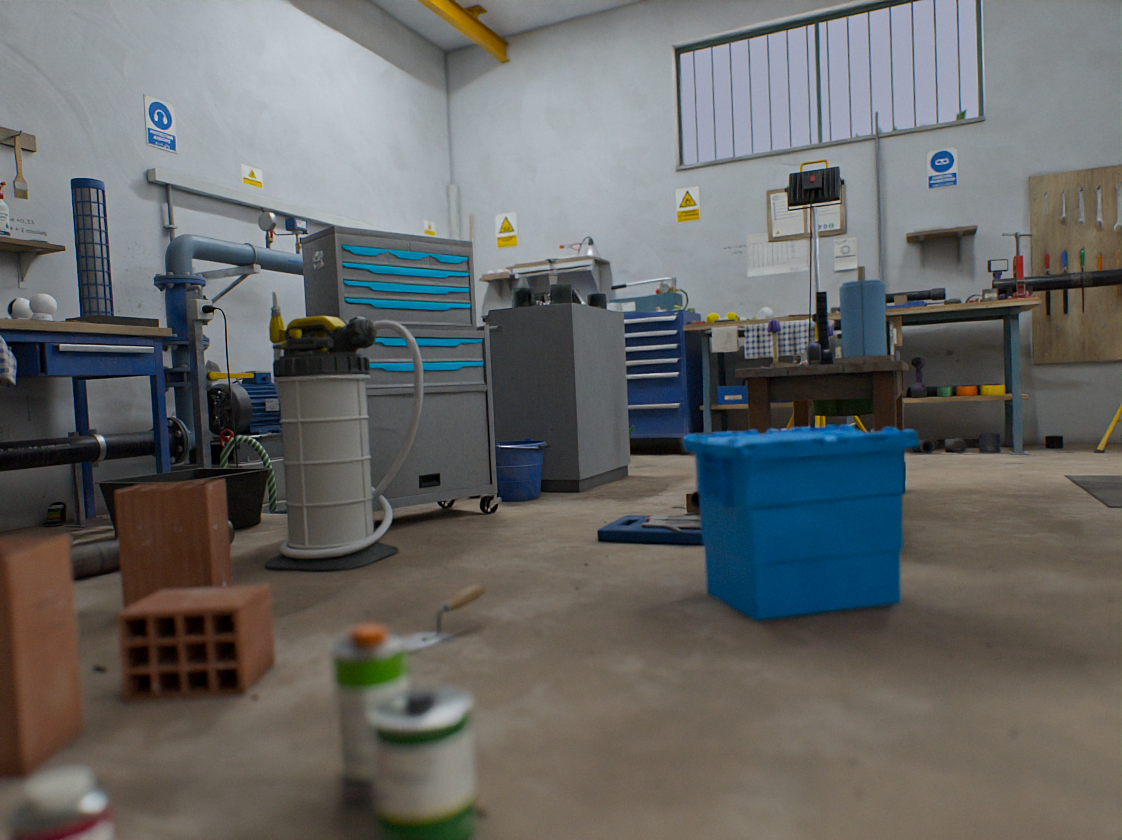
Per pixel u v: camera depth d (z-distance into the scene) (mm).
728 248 5682
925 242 5157
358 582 2095
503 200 6403
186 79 4210
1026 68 4870
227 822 923
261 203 4590
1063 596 1668
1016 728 1068
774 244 5548
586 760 1035
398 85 5941
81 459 3200
